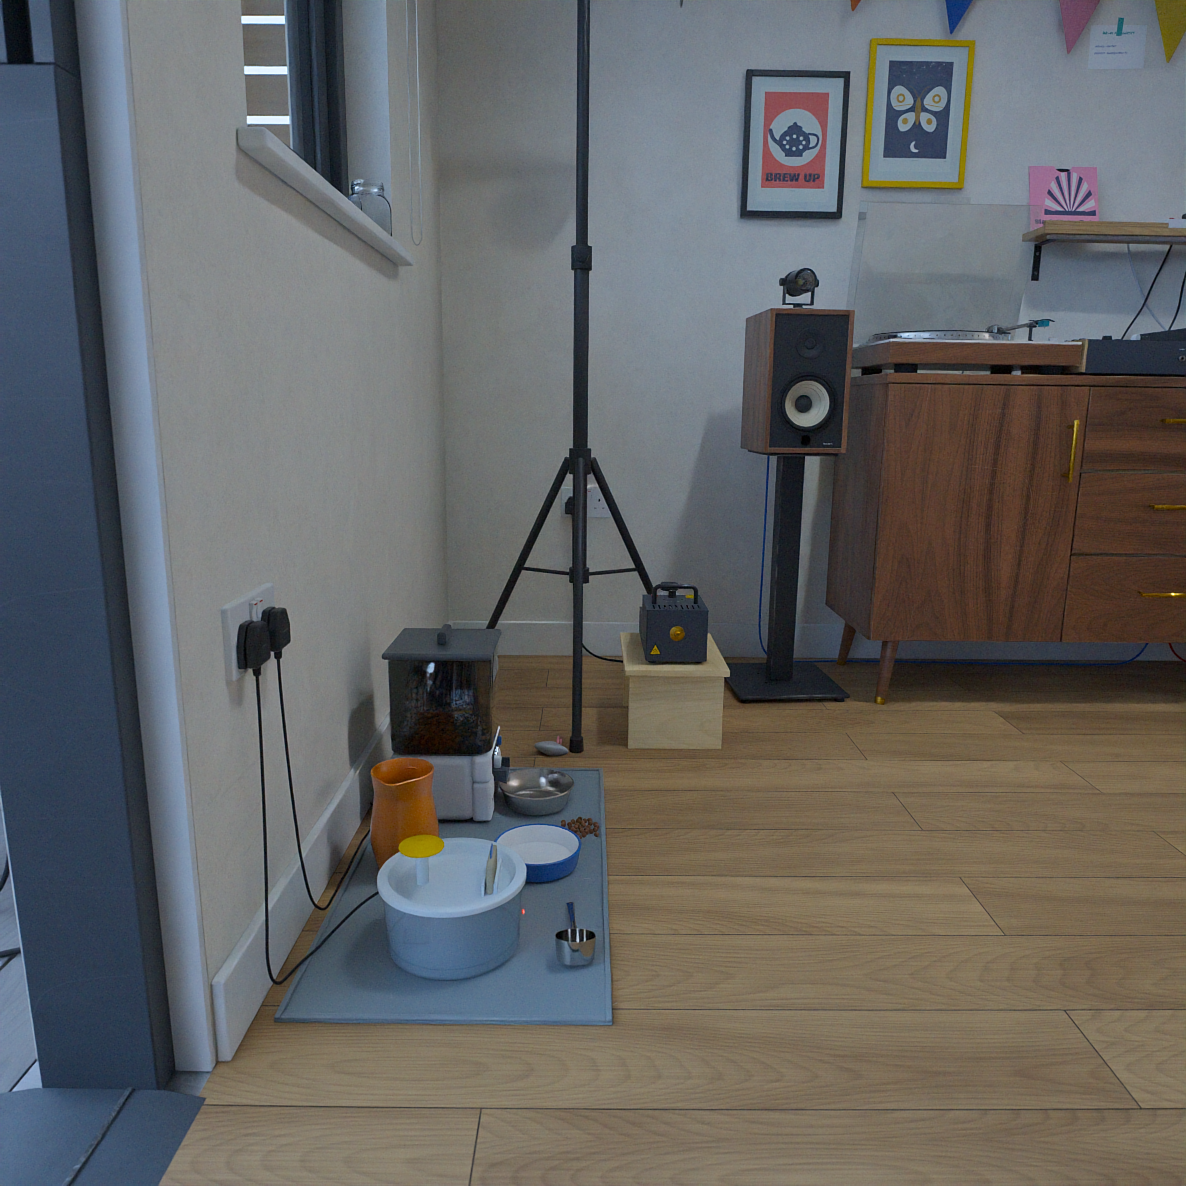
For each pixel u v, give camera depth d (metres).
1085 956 1.197
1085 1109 0.931
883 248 2.425
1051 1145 0.885
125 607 0.862
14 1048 1.002
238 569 1.040
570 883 1.368
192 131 0.904
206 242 0.942
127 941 0.899
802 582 2.611
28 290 0.772
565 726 2.052
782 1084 0.965
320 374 1.350
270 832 1.153
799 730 2.042
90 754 0.858
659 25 2.311
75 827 0.873
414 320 2.069
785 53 2.326
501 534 2.579
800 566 2.601
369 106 1.779
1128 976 1.155
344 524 1.492
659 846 1.493
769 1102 0.940
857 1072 0.984
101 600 0.828
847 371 2.103
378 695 1.749
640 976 1.149
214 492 0.970
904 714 2.156
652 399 2.504
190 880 0.927
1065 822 1.592
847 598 2.348
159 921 0.935
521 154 2.373
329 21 1.702
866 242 2.421
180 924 0.937
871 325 2.465
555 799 1.585
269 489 1.139
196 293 0.919
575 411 2.080
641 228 2.412
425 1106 0.929
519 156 2.374
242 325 1.043
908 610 2.142
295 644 1.247
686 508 2.566
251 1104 0.928
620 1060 0.999
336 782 1.458
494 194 2.393
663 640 1.896
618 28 2.312
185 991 0.953
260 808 1.117
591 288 2.443
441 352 2.451
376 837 1.354
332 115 1.736
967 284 2.444
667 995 1.112
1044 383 2.035
